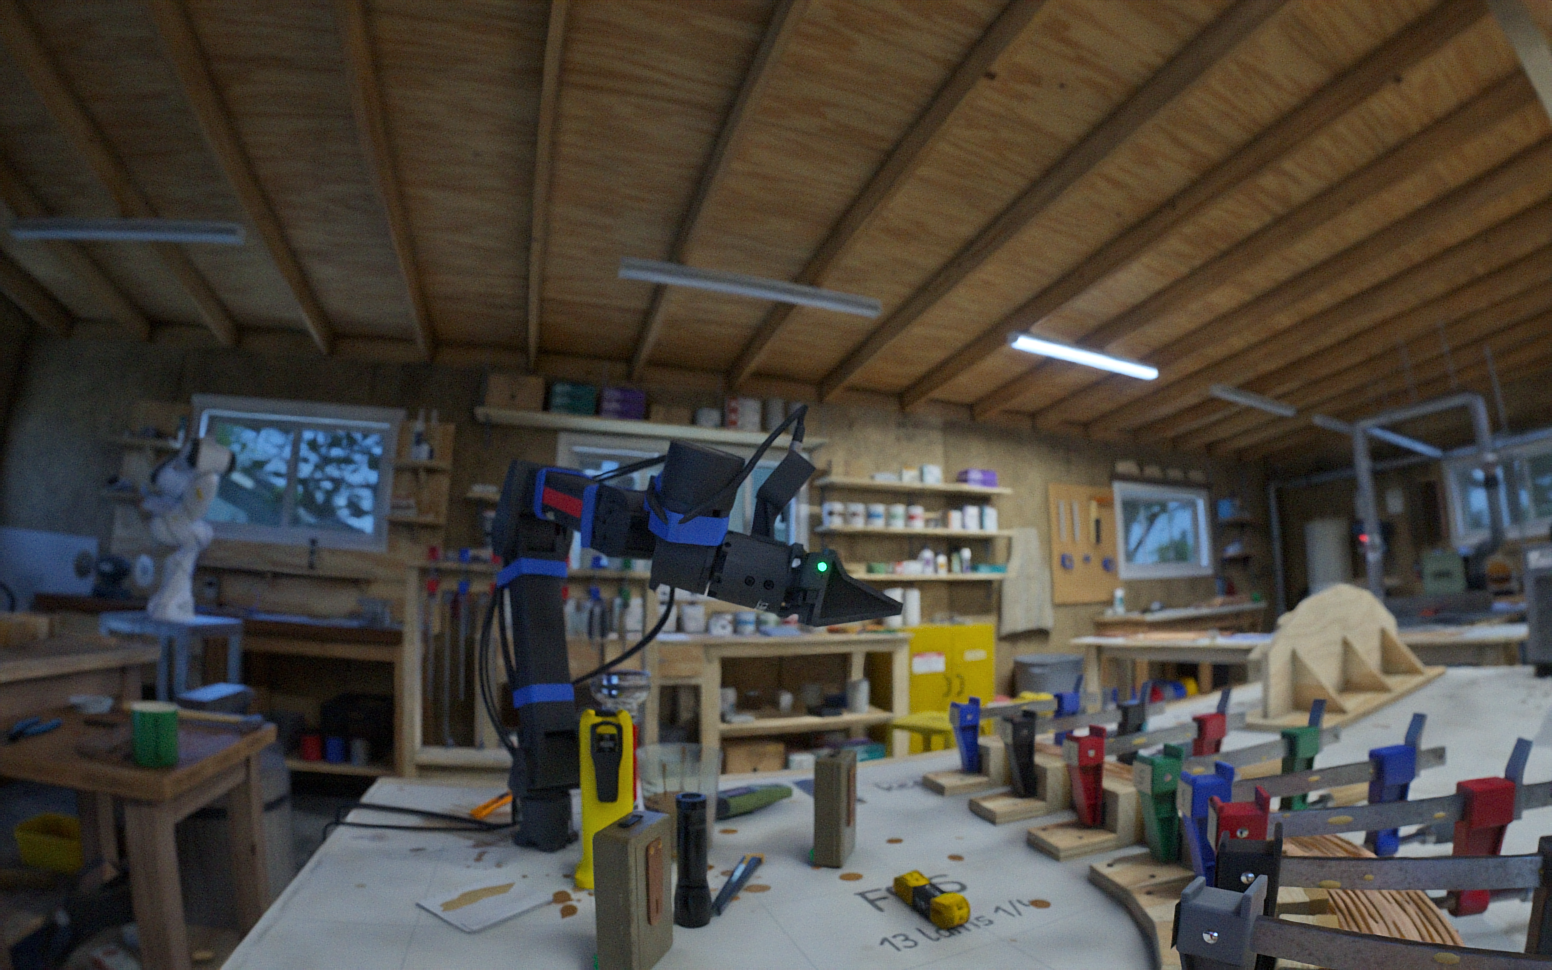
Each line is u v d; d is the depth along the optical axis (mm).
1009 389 4284
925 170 2300
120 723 847
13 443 2329
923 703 3599
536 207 2216
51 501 2398
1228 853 298
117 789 643
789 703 3509
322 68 1572
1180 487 5403
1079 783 627
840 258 2648
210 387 2879
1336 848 388
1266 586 5763
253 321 2967
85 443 2530
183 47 1278
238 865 978
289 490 3033
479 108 1869
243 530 2845
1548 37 1135
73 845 932
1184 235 2599
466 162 2111
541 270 2854
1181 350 3587
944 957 418
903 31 1680
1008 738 768
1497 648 1570
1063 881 533
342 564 3016
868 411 4336
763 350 3471
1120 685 3704
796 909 515
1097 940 413
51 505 2395
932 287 3041
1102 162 2013
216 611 2283
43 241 1782
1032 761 765
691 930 470
